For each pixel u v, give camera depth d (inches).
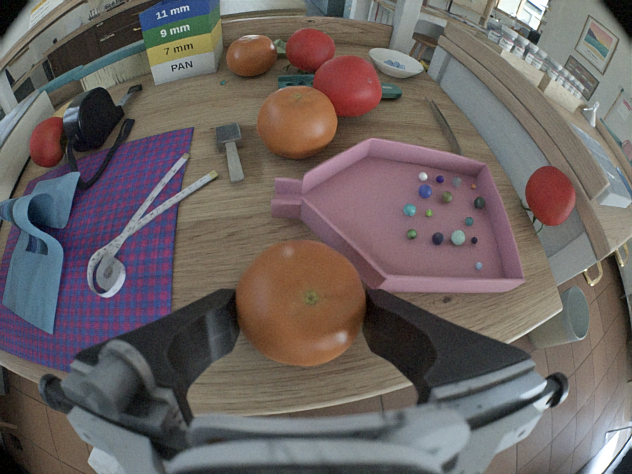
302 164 8.19
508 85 9.08
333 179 7.84
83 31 27.50
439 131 10.02
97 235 6.28
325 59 9.58
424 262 6.80
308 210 6.49
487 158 9.68
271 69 11.35
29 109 6.48
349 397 5.19
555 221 6.61
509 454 25.45
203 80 10.66
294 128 6.76
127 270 5.93
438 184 8.25
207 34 8.93
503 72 9.03
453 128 10.35
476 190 8.39
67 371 4.19
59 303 5.05
